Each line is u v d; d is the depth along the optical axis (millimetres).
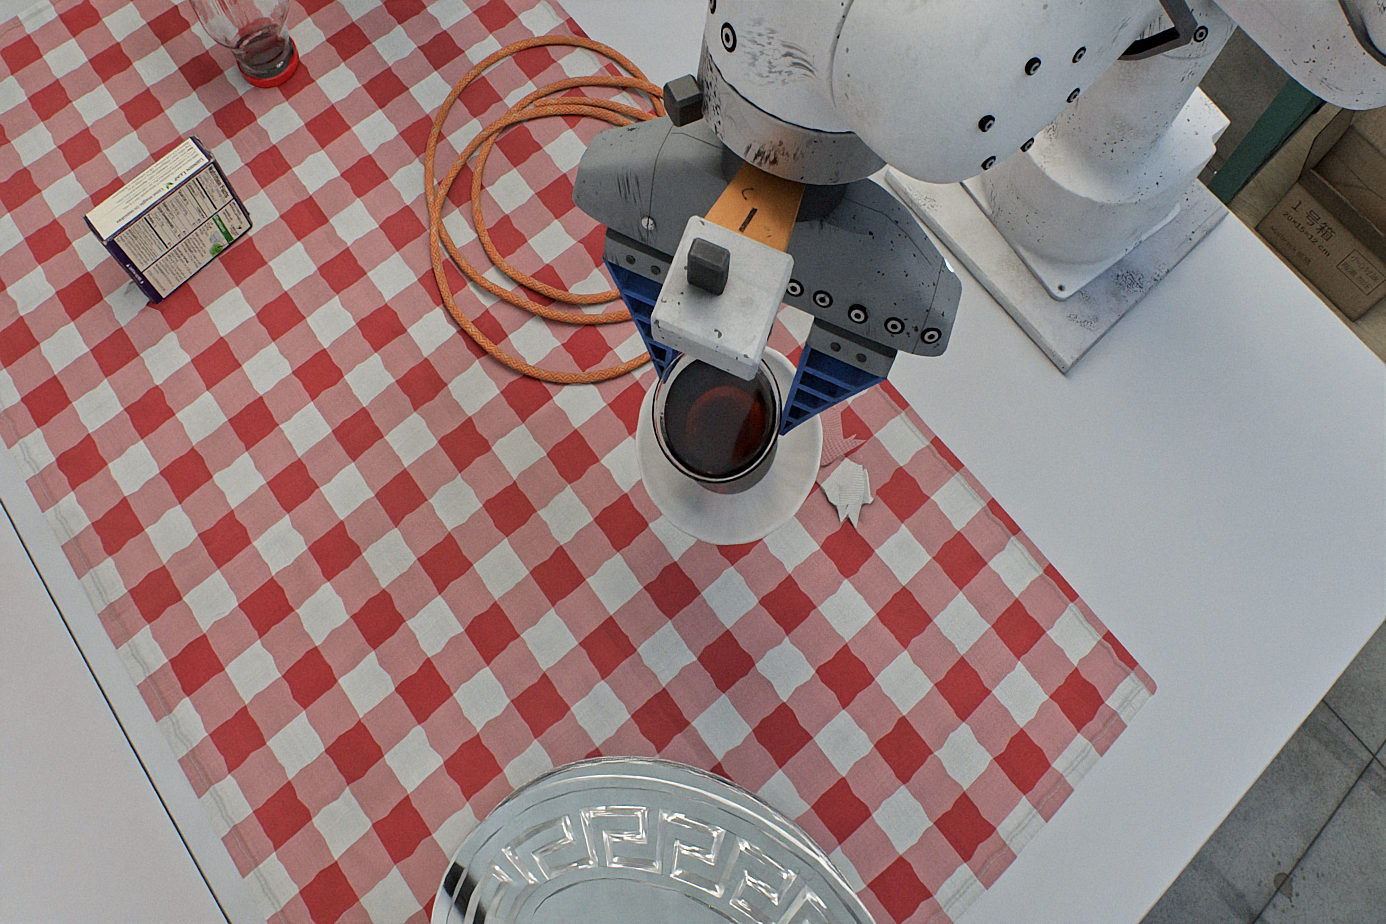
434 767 592
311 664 609
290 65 746
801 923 397
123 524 635
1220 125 661
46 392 663
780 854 405
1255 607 640
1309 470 673
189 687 602
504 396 672
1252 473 671
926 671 619
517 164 733
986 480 663
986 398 683
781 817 556
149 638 611
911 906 574
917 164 274
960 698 614
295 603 621
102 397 663
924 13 248
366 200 719
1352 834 1411
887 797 593
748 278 310
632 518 646
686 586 631
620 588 631
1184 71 562
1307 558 652
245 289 693
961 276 715
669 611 625
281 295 692
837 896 401
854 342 407
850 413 676
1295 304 716
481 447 659
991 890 579
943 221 716
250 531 635
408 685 607
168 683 603
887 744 604
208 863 571
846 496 650
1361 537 658
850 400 679
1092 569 645
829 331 408
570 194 726
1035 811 593
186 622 615
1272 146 1421
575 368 680
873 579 638
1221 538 655
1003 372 690
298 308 689
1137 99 585
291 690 604
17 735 471
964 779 598
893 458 666
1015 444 673
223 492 644
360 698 604
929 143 266
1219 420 683
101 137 731
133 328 680
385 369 676
